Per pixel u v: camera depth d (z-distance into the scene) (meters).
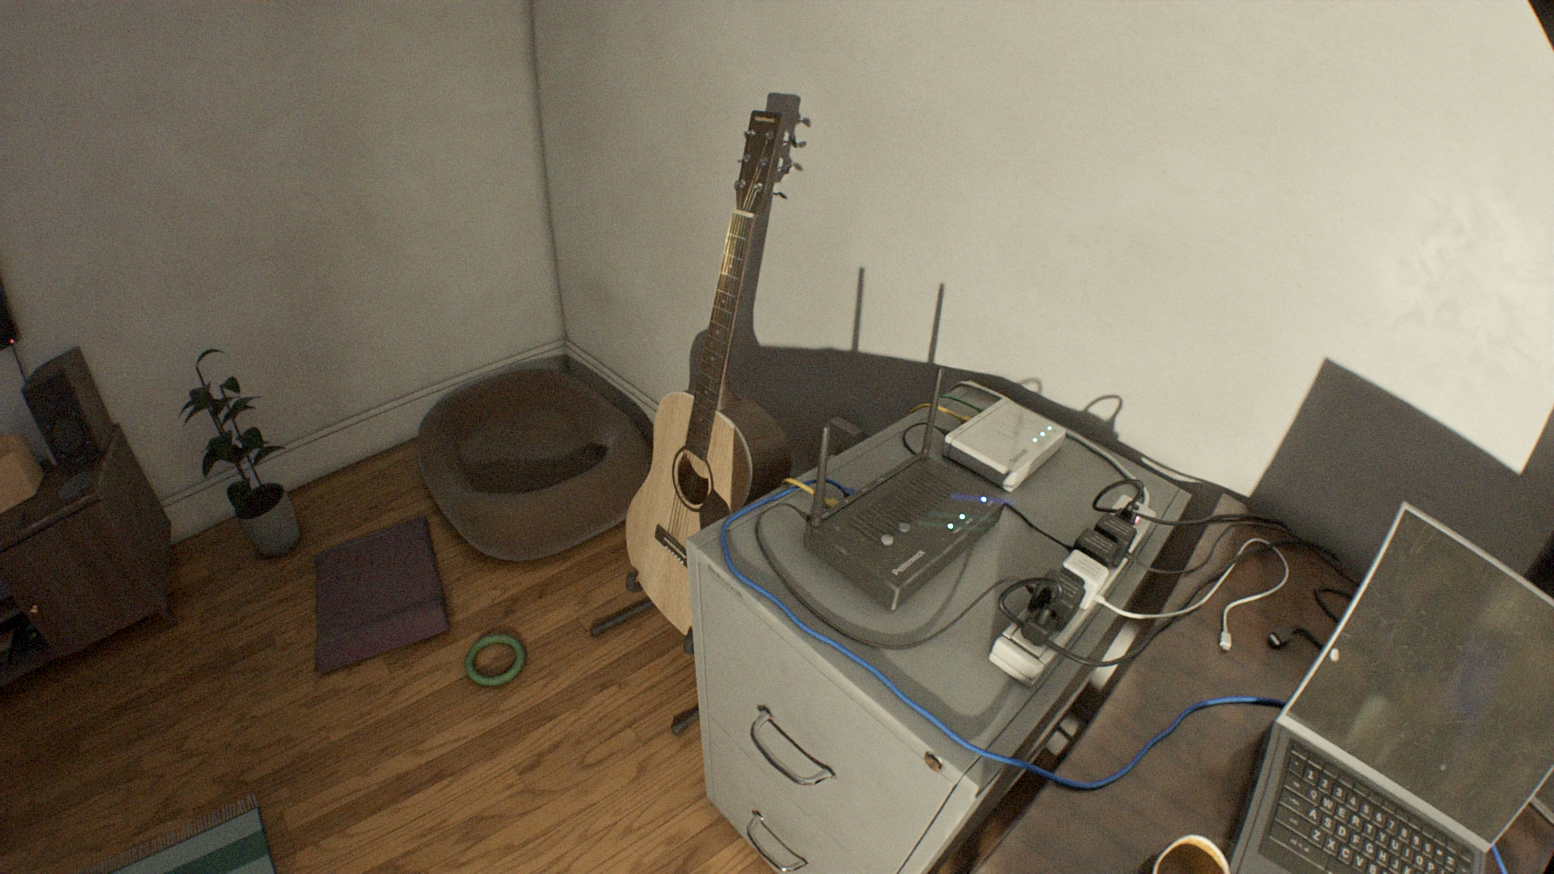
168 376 1.497
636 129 1.550
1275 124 0.504
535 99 1.920
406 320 2.001
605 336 2.161
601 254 1.964
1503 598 0.244
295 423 1.873
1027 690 0.538
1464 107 0.289
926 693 0.546
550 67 1.778
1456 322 0.390
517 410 2.167
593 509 1.681
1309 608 0.533
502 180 1.994
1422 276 0.414
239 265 1.532
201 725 1.147
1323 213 0.499
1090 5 0.621
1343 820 0.311
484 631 1.477
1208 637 0.526
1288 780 0.360
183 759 1.059
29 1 0.684
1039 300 0.891
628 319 1.980
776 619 0.628
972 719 0.518
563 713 1.294
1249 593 0.567
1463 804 0.246
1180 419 0.765
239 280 1.551
